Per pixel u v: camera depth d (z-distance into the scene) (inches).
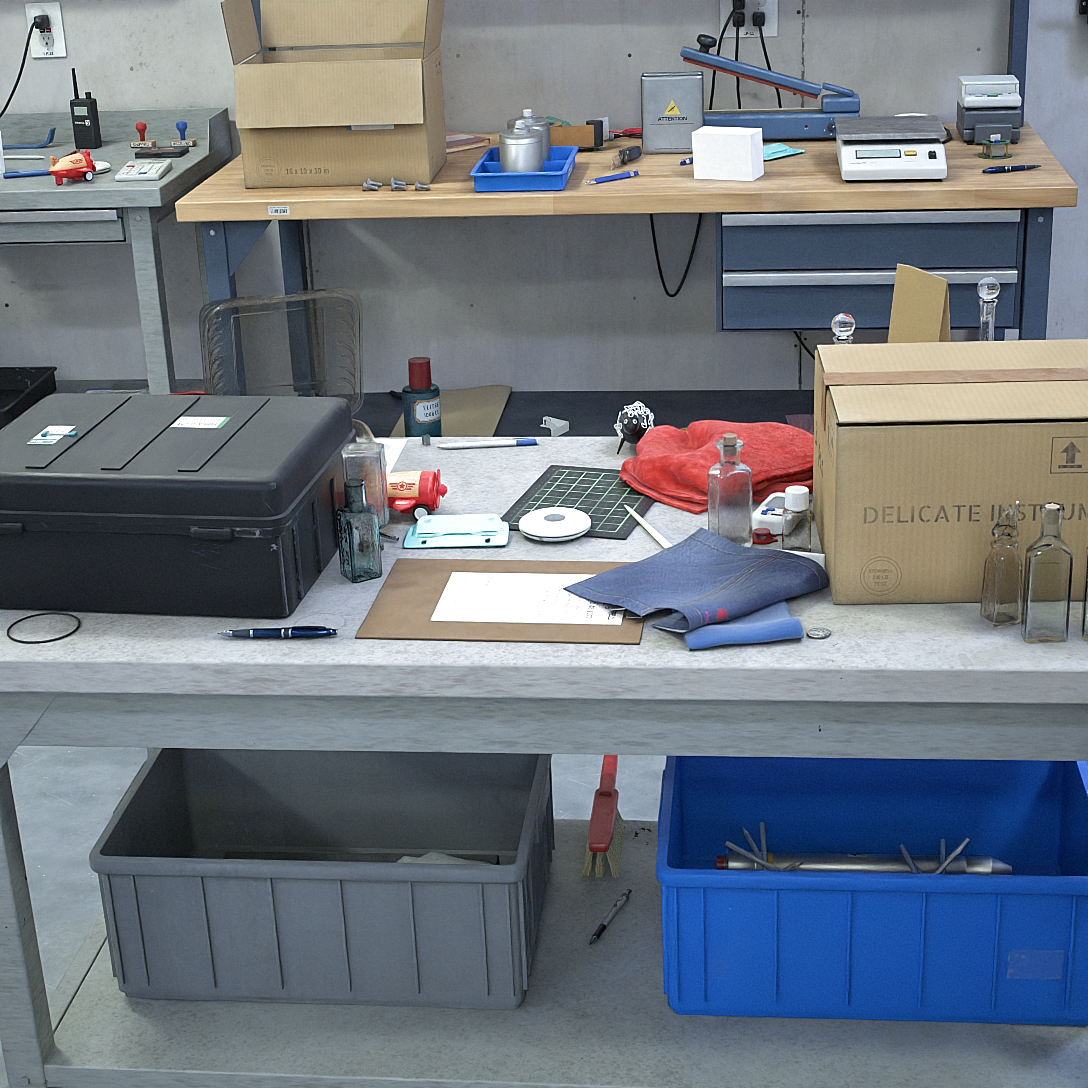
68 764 140.40
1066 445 81.20
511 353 188.70
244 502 83.40
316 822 109.12
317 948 95.15
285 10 163.68
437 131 161.11
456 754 106.49
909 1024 93.27
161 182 163.05
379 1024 95.02
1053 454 81.39
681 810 106.11
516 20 176.50
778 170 157.05
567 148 162.33
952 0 171.79
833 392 84.97
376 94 154.22
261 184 158.56
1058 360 88.14
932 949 91.47
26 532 85.89
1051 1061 90.13
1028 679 78.08
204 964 96.25
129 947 96.34
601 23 175.80
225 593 85.28
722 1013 94.38
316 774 107.92
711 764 105.05
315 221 185.72
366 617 85.09
